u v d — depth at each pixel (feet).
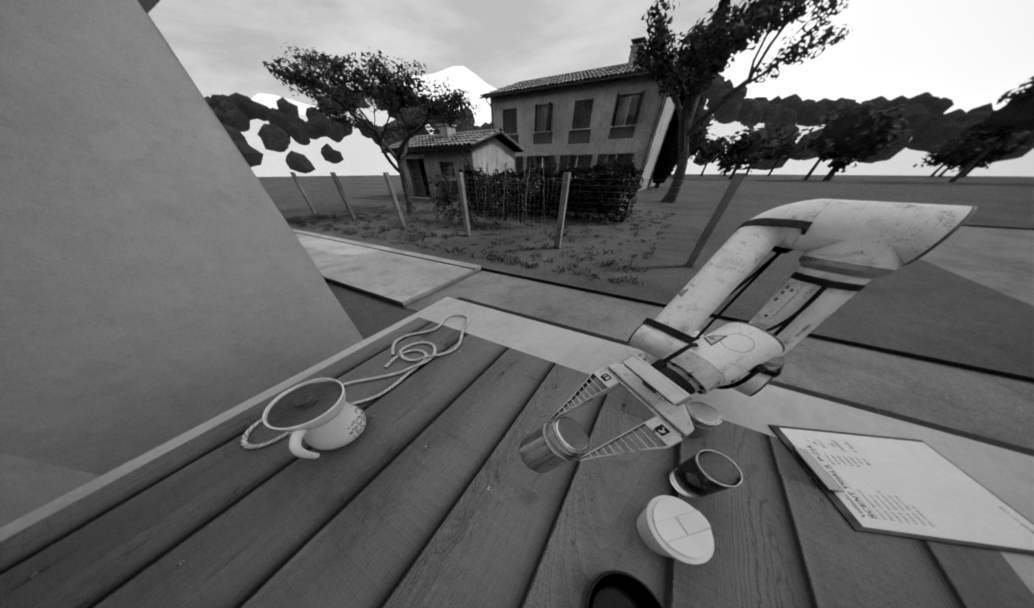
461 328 3.291
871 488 1.617
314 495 1.608
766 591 1.235
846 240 1.368
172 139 3.297
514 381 2.462
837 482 1.648
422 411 2.162
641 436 1.952
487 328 3.288
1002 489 1.623
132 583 1.269
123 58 2.844
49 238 2.883
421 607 1.195
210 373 4.509
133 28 2.827
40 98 2.578
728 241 1.696
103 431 3.747
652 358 2.381
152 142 3.187
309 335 5.681
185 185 3.519
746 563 1.323
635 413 2.135
